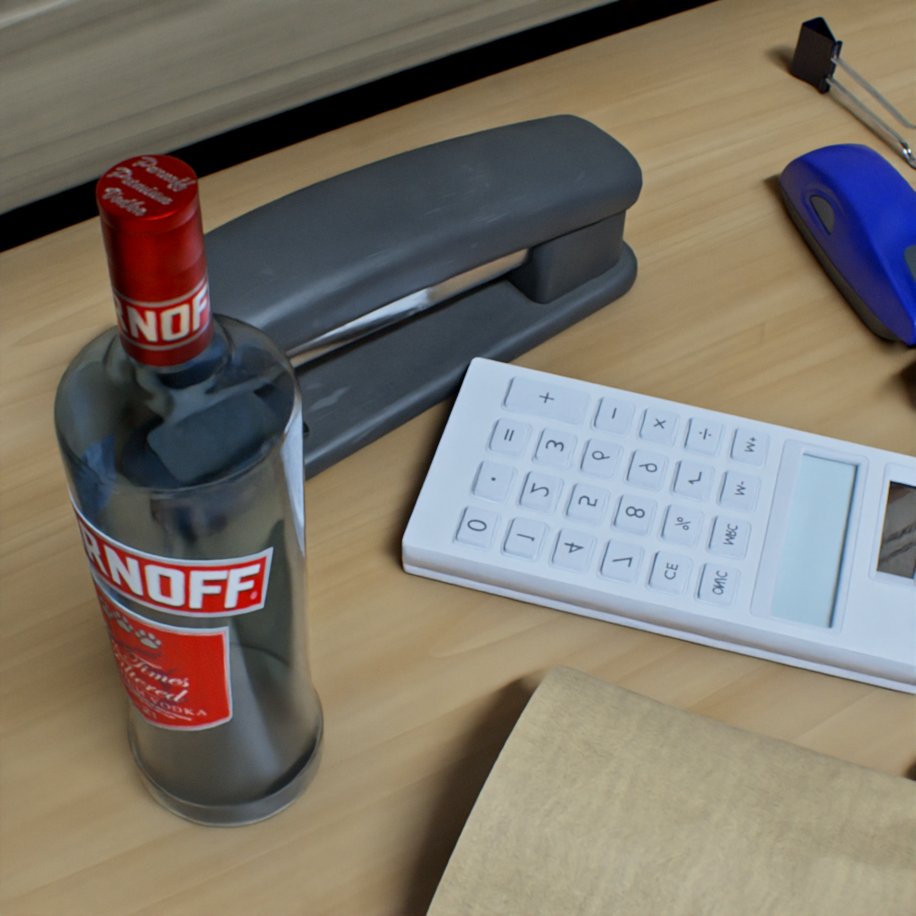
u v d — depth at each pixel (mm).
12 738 353
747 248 460
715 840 309
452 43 475
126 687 315
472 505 383
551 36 549
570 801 312
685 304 444
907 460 395
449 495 385
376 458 407
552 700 329
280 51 443
